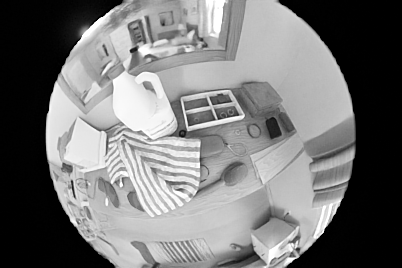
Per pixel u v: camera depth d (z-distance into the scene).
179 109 0.414
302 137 0.439
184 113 0.368
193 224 0.844
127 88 0.156
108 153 0.319
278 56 0.270
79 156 0.150
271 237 0.394
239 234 0.748
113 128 0.382
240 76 0.403
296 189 0.487
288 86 0.440
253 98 0.341
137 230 0.717
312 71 0.179
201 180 0.307
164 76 0.306
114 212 0.223
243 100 0.411
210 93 0.417
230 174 0.296
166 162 0.323
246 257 0.486
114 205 0.231
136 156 0.300
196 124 0.380
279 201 0.711
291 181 0.567
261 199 0.934
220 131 0.374
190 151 0.291
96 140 0.279
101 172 0.292
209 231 0.799
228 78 0.404
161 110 0.252
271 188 0.882
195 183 0.292
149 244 0.627
